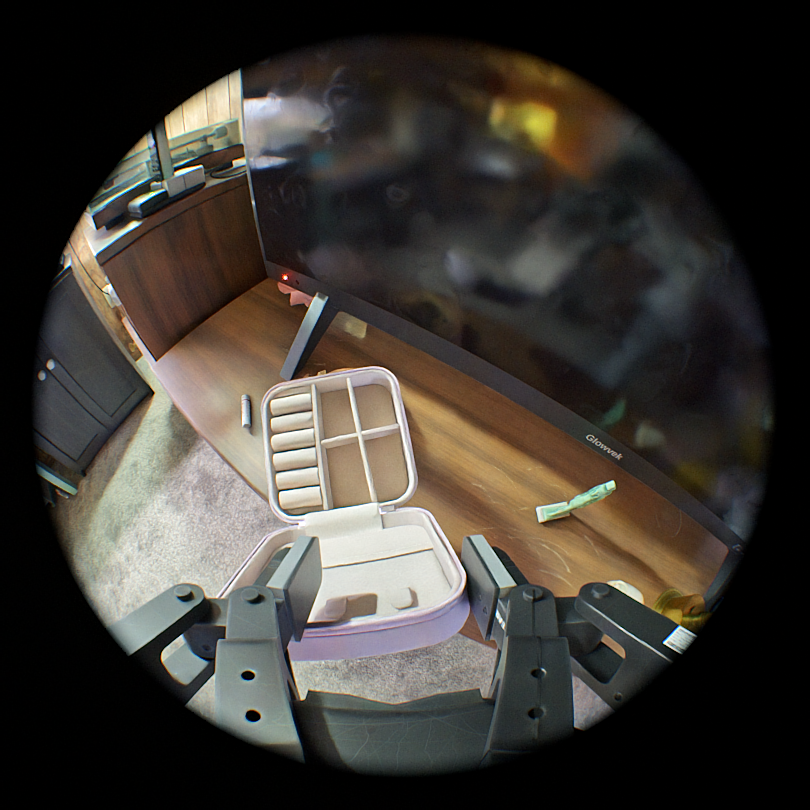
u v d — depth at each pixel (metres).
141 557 0.608
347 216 0.223
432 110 0.120
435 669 0.575
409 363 0.377
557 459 0.317
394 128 0.141
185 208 0.281
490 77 0.085
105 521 0.628
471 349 0.260
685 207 0.078
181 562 0.643
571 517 0.276
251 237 0.427
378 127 0.144
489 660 0.590
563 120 0.088
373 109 0.133
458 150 0.136
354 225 0.227
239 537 0.730
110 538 0.601
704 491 0.179
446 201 0.170
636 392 0.182
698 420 0.152
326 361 0.367
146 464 0.796
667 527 0.266
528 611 0.052
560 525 0.271
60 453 0.535
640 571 0.235
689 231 0.086
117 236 0.213
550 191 0.128
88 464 0.718
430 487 0.287
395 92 0.116
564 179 0.117
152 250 0.274
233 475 0.837
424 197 0.176
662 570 0.232
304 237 0.269
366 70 0.105
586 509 0.282
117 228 0.238
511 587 0.065
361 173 0.182
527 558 0.250
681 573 0.224
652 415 0.183
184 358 0.350
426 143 0.142
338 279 0.291
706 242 0.081
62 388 0.502
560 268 0.161
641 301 0.138
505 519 0.273
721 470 0.153
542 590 0.059
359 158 0.172
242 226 0.396
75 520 0.573
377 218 0.210
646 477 0.226
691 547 0.245
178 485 0.781
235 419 0.306
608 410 0.211
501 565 0.076
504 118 0.105
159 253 0.288
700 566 0.225
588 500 0.226
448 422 0.332
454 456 0.309
